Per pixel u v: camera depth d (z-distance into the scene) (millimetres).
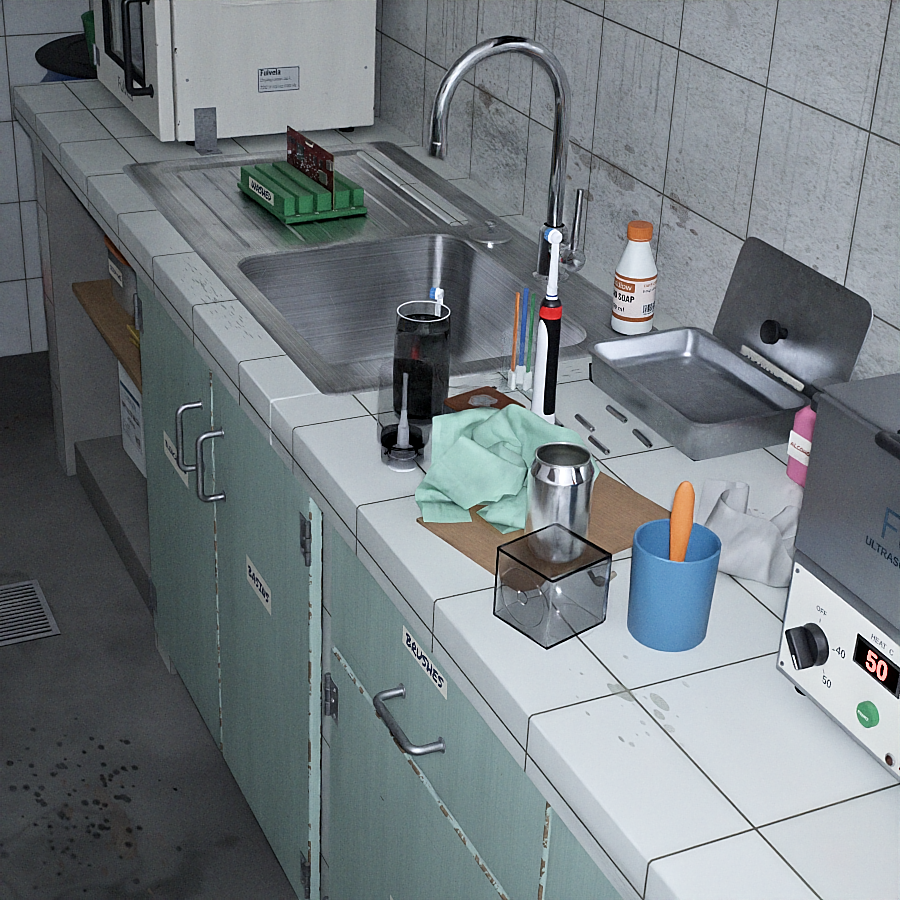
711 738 1380
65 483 3451
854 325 1863
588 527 1609
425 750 1608
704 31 2055
